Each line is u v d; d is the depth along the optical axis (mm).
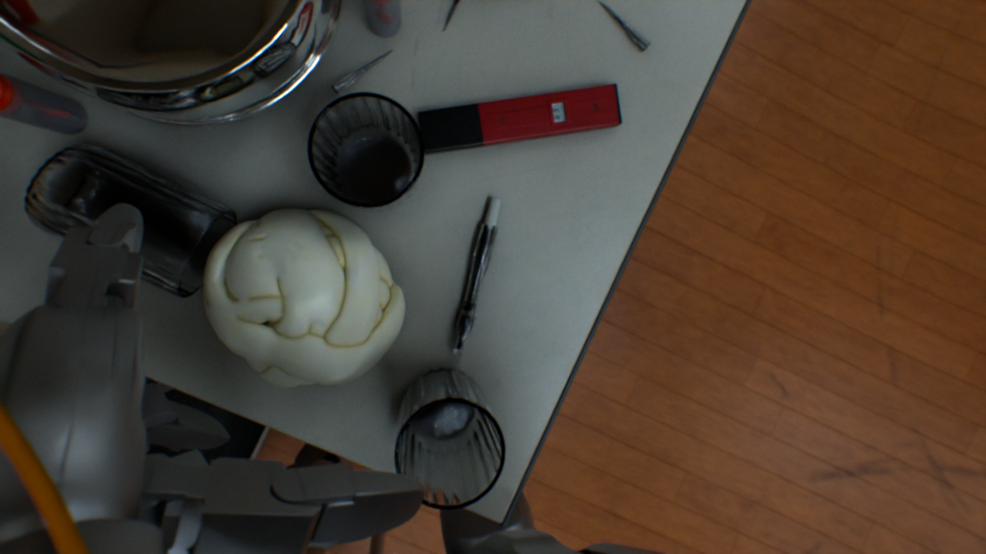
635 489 1333
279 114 430
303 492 201
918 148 1385
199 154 424
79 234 240
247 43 334
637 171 462
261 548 195
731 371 1350
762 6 1331
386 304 392
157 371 426
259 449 1225
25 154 412
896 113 1376
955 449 1417
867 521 1399
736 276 1344
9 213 412
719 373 1347
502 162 449
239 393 433
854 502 1395
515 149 450
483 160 448
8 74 409
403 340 445
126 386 183
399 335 445
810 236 1362
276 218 371
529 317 456
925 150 1387
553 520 1313
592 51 455
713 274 1338
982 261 1410
